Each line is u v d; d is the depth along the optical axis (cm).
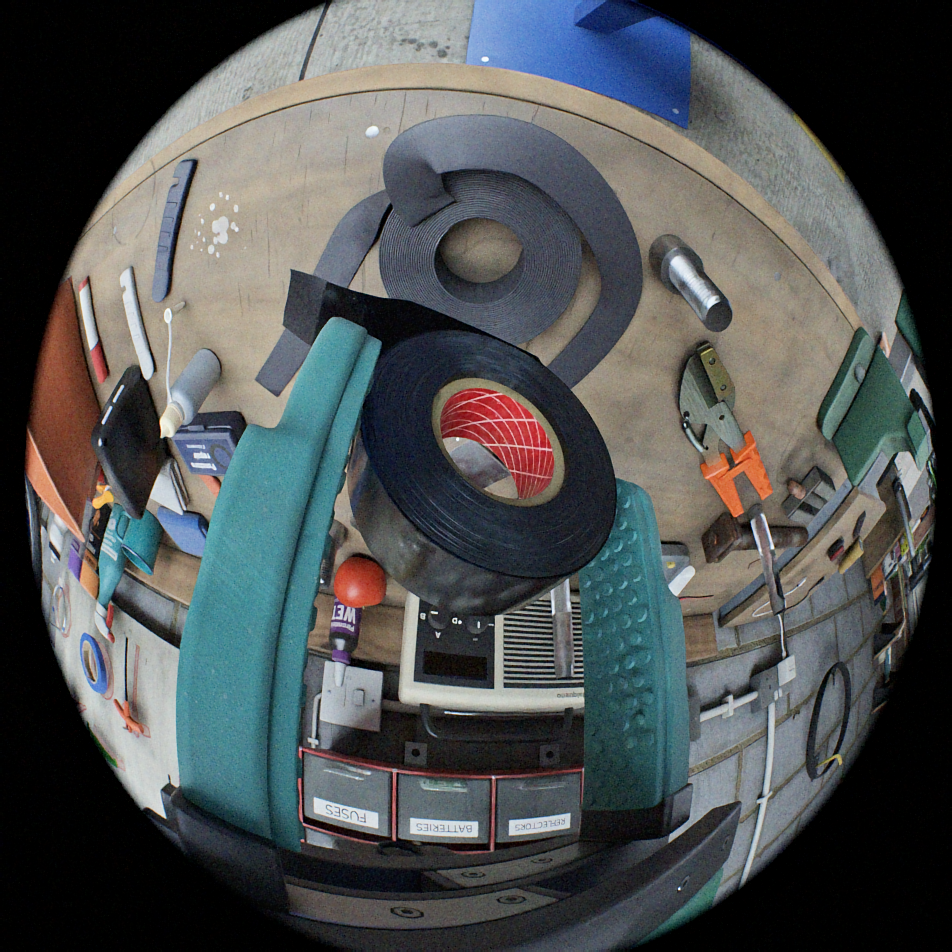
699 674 57.7
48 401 10.1
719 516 37.7
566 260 16.9
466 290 19.7
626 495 8.6
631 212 16.4
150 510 41.3
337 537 38.1
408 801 39.2
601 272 17.6
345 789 38.1
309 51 37.0
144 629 37.5
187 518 38.8
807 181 47.4
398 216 14.7
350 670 47.2
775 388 23.9
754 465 29.0
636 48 37.4
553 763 46.2
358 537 41.3
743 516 37.9
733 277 18.0
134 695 28.5
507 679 40.0
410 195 13.6
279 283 19.7
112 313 16.4
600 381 25.5
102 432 16.7
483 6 31.7
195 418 26.7
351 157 14.2
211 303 19.7
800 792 31.1
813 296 16.4
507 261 19.6
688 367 22.6
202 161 10.7
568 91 11.2
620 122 12.2
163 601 45.4
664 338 22.5
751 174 62.0
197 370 21.1
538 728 50.0
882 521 74.8
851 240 51.6
